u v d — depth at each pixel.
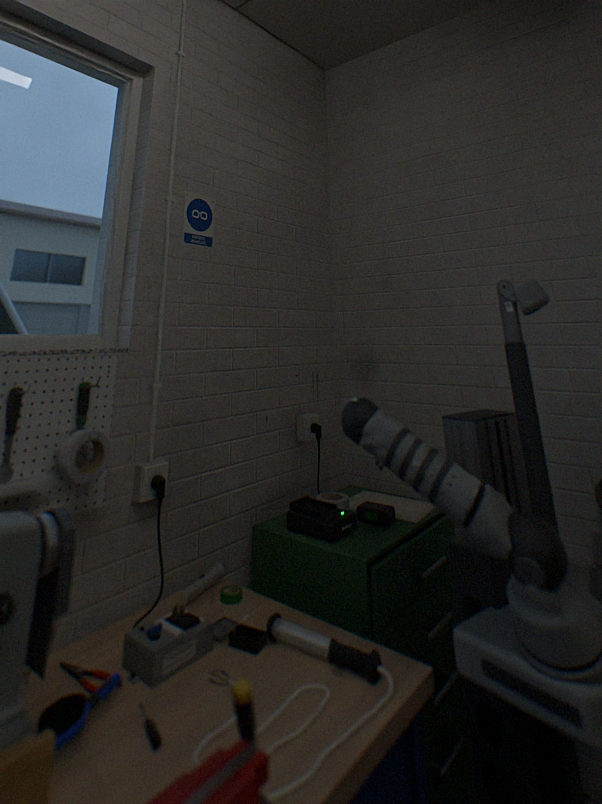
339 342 2.276
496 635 0.989
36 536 0.845
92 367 1.337
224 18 2.196
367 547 1.422
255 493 1.698
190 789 0.625
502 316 1.314
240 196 1.999
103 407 1.335
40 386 1.225
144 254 1.579
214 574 1.391
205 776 0.643
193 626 1.089
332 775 0.788
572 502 1.578
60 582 0.850
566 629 0.871
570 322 1.712
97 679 1.015
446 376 1.930
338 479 2.053
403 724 0.930
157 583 1.359
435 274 2.068
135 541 1.339
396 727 0.913
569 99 1.910
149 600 1.331
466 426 1.244
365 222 2.358
